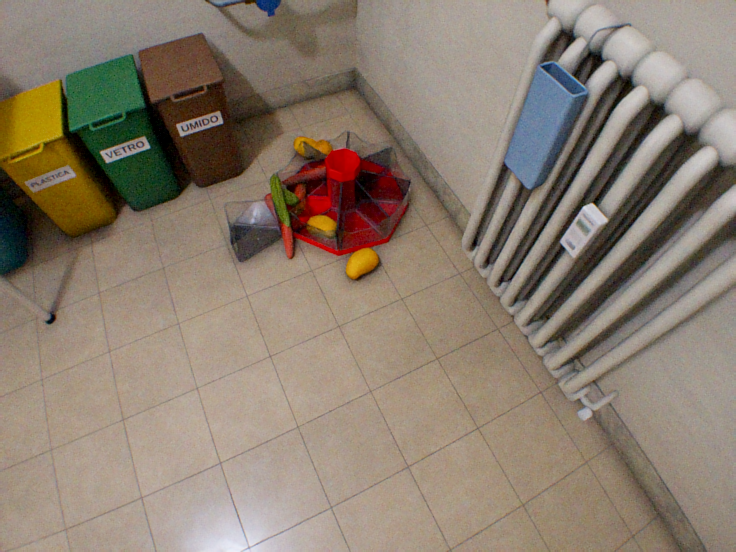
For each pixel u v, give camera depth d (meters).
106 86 1.073
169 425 0.998
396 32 1.239
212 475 0.945
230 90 1.454
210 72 1.104
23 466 0.921
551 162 0.657
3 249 1.125
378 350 1.116
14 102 1.045
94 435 0.974
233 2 1.131
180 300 1.171
